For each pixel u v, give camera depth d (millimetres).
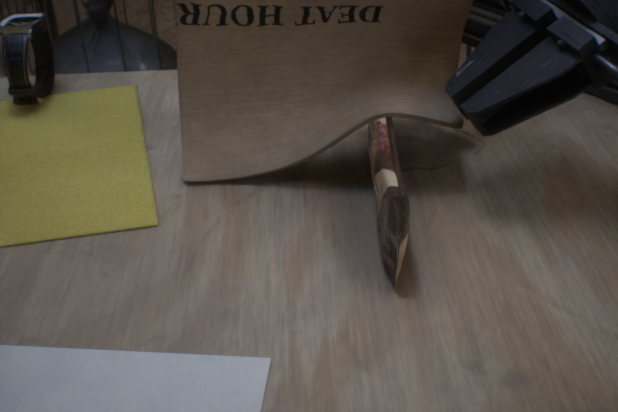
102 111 706
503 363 420
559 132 645
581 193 564
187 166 592
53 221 552
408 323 450
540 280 480
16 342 447
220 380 415
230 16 569
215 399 404
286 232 533
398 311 460
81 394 410
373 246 516
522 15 522
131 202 570
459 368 418
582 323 446
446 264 497
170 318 461
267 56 592
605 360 420
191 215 555
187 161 593
